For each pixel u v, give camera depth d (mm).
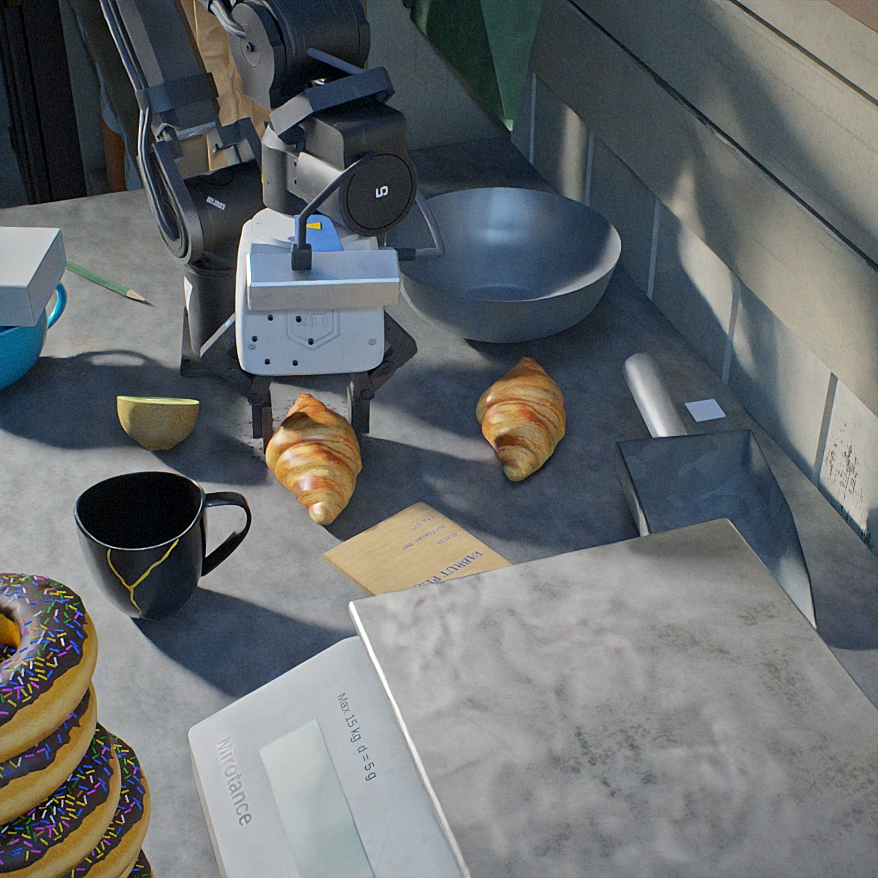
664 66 1159
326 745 779
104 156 2453
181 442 1117
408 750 741
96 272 1321
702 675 776
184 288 1298
